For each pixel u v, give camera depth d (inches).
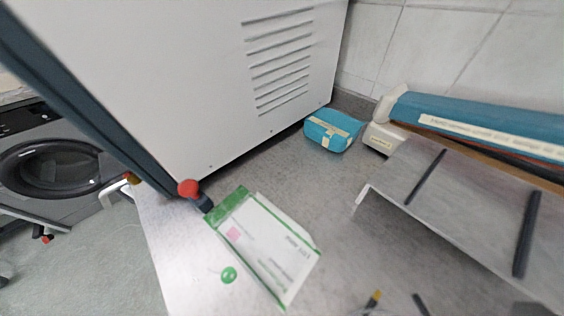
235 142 14.41
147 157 10.37
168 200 13.93
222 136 13.17
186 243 11.62
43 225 47.36
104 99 7.69
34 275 42.18
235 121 13.19
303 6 11.61
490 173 10.64
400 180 10.64
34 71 6.12
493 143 9.88
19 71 5.90
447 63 12.78
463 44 11.71
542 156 8.76
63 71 6.54
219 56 9.86
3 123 32.07
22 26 5.51
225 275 10.16
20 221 47.65
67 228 48.71
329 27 14.22
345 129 15.97
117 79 7.61
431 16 12.14
